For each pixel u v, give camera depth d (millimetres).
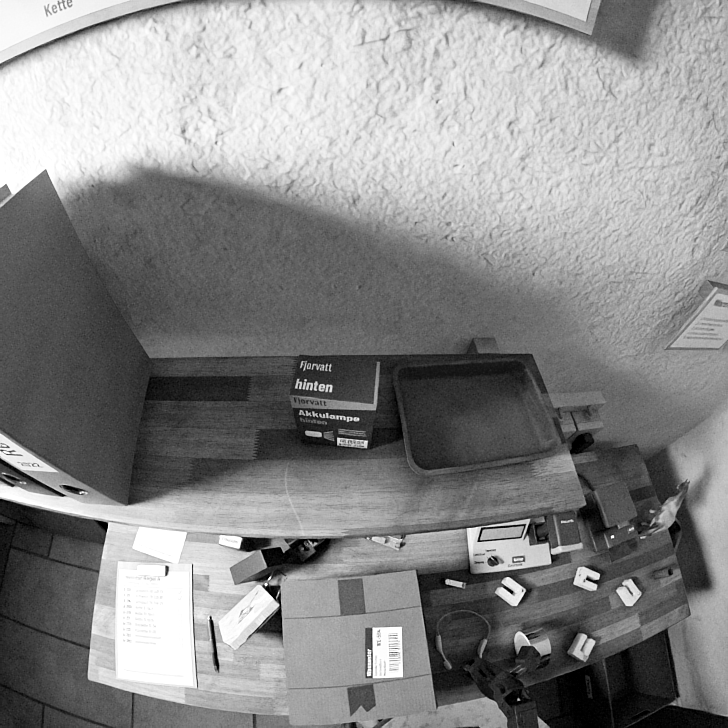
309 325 492
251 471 381
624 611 646
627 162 292
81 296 296
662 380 703
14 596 1061
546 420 413
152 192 302
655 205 330
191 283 411
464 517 359
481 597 707
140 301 426
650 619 618
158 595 652
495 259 411
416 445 412
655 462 1291
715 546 863
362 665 486
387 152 299
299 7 185
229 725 930
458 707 640
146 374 445
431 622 671
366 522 353
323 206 345
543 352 580
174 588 670
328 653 497
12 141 214
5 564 1152
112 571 669
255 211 340
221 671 565
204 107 244
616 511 739
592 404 695
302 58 221
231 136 273
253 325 484
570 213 352
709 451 985
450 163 309
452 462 399
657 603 644
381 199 341
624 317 507
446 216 361
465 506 367
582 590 699
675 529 1062
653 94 221
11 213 183
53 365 246
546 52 212
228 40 200
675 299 470
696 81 195
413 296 461
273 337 507
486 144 290
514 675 481
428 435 421
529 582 725
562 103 249
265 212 343
